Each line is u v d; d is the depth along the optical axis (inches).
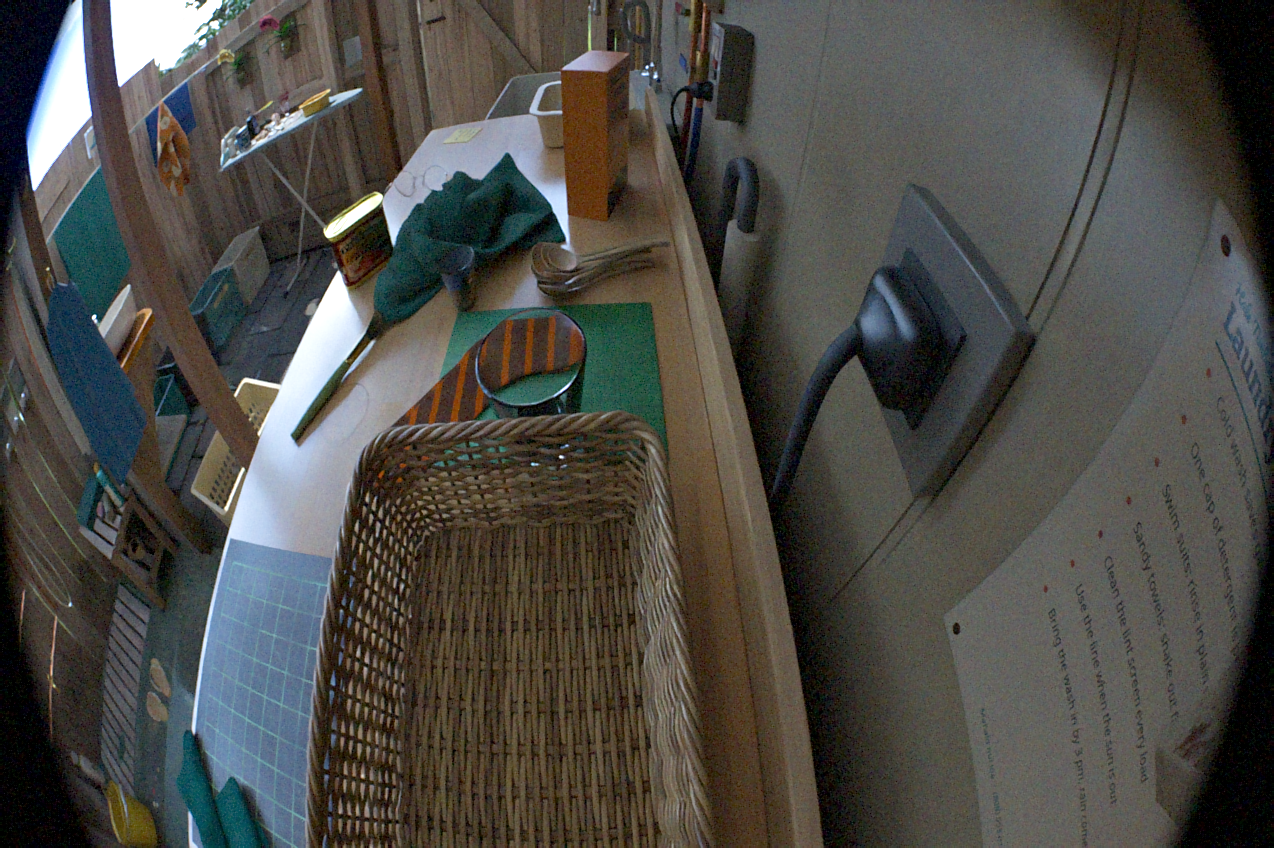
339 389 16.55
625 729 10.07
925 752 7.95
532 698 10.36
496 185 21.70
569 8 69.56
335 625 7.71
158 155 35.02
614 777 9.39
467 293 18.81
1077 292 4.27
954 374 7.43
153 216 42.75
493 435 10.97
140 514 30.01
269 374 65.80
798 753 8.24
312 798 5.17
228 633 9.40
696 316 18.36
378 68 66.09
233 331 72.79
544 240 22.37
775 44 16.83
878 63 9.65
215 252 70.68
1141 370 2.78
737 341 23.74
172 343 24.97
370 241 20.31
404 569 12.37
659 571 10.21
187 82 41.56
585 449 11.82
